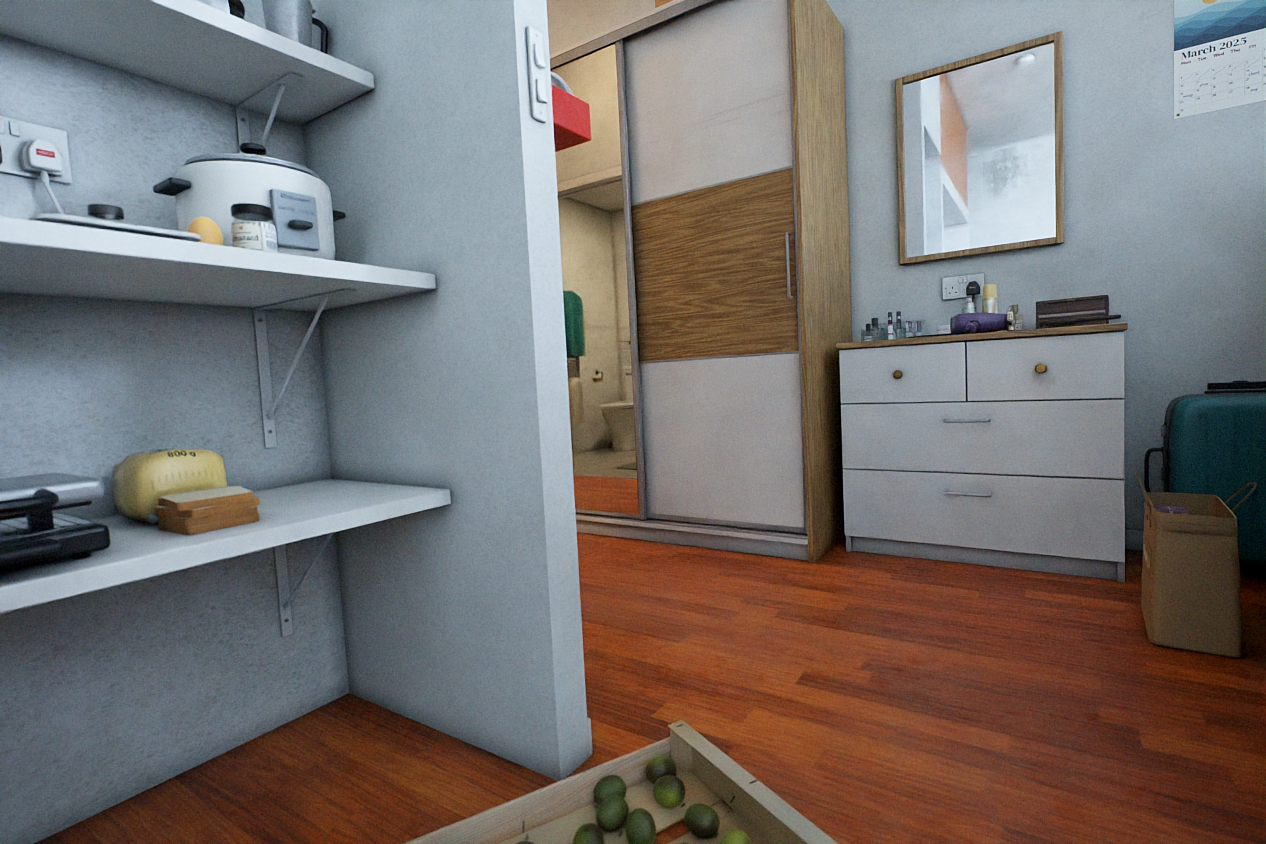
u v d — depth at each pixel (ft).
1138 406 7.060
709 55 7.618
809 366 7.179
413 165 3.805
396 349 4.041
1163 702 4.019
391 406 4.119
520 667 3.632
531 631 3.558
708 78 7.649
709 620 5.729
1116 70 6.934
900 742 3.734
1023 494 6.520
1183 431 6.163
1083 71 7.095
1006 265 7.658
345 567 4.581
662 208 8.148
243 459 4.092
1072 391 6.216
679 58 7.845
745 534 7.691
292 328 4.362
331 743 4.029
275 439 4.245
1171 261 6.804
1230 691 4.108
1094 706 4.013
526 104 3.335
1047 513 6.415
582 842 2.874
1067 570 6.460
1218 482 6.048
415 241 3.851
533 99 3.344
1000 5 7.481
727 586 6.619
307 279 3.220
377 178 4.010
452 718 4.022
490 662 3.775
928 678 4.475
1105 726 3.791
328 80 3.795
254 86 3.823
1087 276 7.223
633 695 4.445
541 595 3.491
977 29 7.631
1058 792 3.238
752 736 3.872
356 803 3.429
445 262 3.714
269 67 3.611
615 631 5.587
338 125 4.198
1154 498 5.514
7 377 3.171
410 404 4.006
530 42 3.325
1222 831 2.921
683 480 8.302
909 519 7.166
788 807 2.848
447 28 3.548
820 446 7.496
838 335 8.161
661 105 8.039
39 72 3.280
